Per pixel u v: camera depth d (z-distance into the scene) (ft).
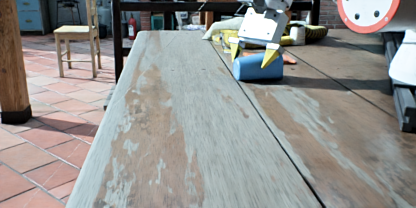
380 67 3.270
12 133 8.455
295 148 1.758
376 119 2.118
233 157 1.661
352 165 1.610
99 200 1.347
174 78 2.905
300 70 3.173
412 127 1.927
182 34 4.995
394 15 1.818
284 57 3.555
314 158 1.666
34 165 7.053
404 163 1.631
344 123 2.058
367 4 1.931
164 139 1.835
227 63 3.412
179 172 1.533
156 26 21.177
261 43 2.810
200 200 1.347
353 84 2.769
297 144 1.800
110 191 1.401
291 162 1.625
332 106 2.319
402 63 2.282
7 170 6.873
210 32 4.466
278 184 1.455
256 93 2.559
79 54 16.473
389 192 1.415
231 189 1.417
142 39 4.586
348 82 2.819
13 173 6.773
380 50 3.994
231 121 2.065
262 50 3.993
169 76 2.960
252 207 1.311
